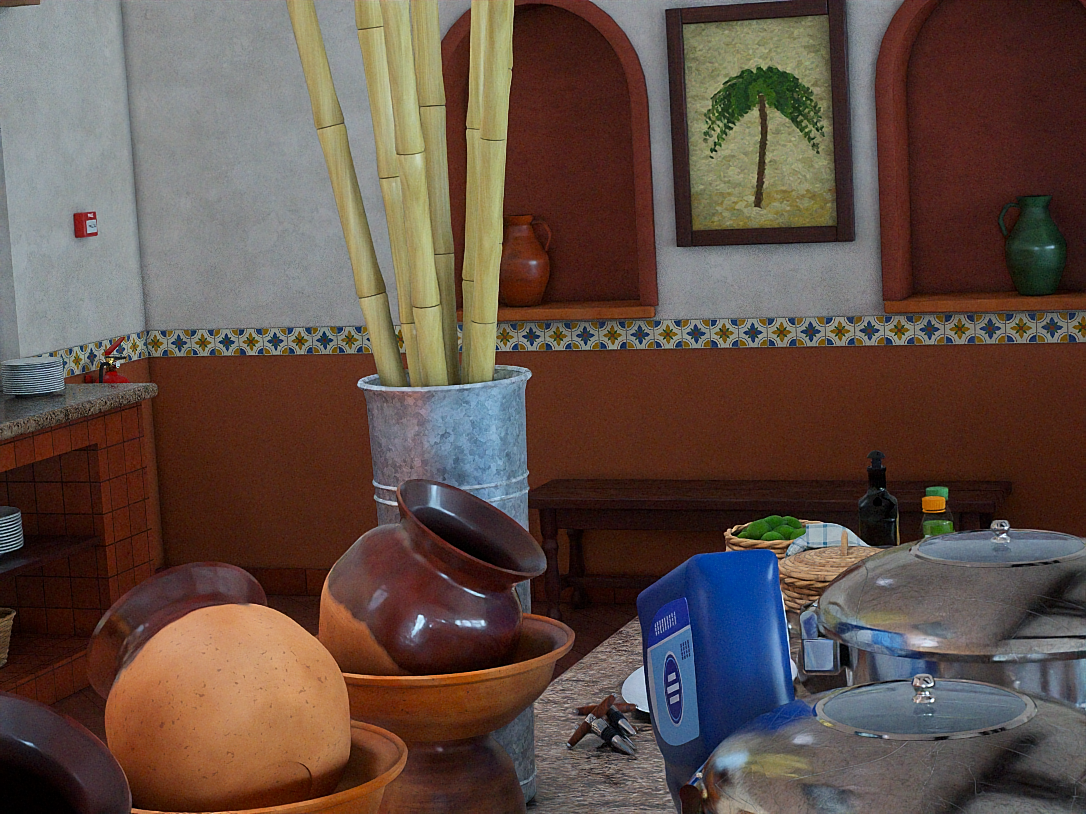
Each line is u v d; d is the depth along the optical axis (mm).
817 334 7490
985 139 7429
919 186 7526
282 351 8180
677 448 7720
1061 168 7358
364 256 2635
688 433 7699
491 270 2568
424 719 2332
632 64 7555
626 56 7558
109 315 8123
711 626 2306
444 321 2656
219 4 8070
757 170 7461
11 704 1651
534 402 7876
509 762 2452
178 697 1941
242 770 1943
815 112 7366
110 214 8133
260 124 8083
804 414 7549
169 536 8460
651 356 7704
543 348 7831
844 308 7450
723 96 7464
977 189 7462
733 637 2300
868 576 2497
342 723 2005
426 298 2570
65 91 7851
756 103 7429
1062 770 1935
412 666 2342
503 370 2735
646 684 2527
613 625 7546
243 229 8167
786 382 7554
